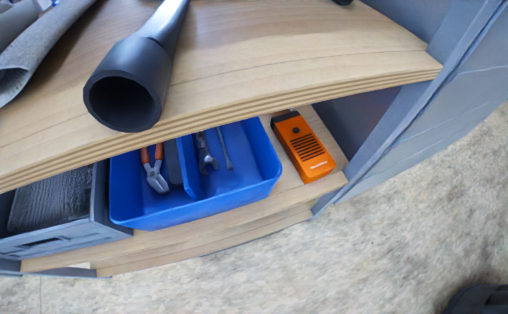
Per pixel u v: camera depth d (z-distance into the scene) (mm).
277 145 426
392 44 161
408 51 157
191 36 155
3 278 465
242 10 190
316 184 377
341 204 715
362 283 553
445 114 291
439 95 210
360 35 166
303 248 630
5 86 128
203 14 185
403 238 628
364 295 530
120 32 173
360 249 619
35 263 259
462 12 113
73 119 103
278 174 278
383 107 314
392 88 283
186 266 590
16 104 116
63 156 92
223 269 590
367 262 591
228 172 385
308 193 366
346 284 556
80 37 179
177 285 554
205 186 368
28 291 462
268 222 595
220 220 337
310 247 631
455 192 721
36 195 286
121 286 532
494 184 732
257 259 611
